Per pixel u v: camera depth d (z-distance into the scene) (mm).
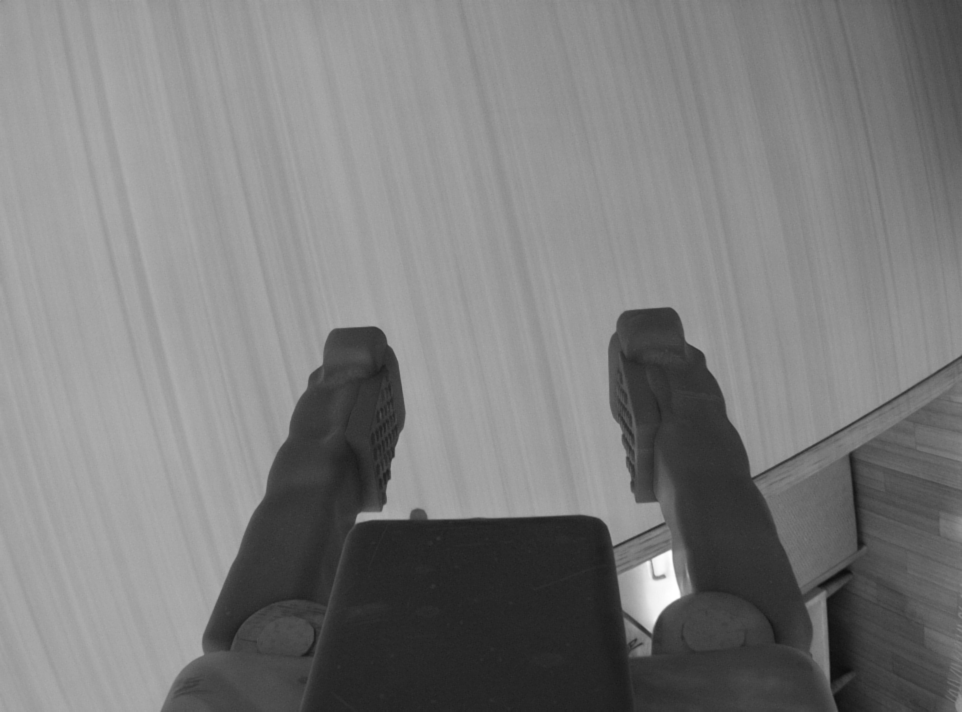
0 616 293
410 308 358
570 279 383
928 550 1425
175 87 337
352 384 178
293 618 110
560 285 381
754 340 413
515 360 371
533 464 369
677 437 143
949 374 464
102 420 315
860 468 1618
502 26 384
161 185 331
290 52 353
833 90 446
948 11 489
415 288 360
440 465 356
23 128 317
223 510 326
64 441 310
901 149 461
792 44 439
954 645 1336
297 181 348
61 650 299
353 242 353
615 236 392
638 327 172
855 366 435
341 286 350
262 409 335
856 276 440
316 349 344
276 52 351
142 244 327
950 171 475
